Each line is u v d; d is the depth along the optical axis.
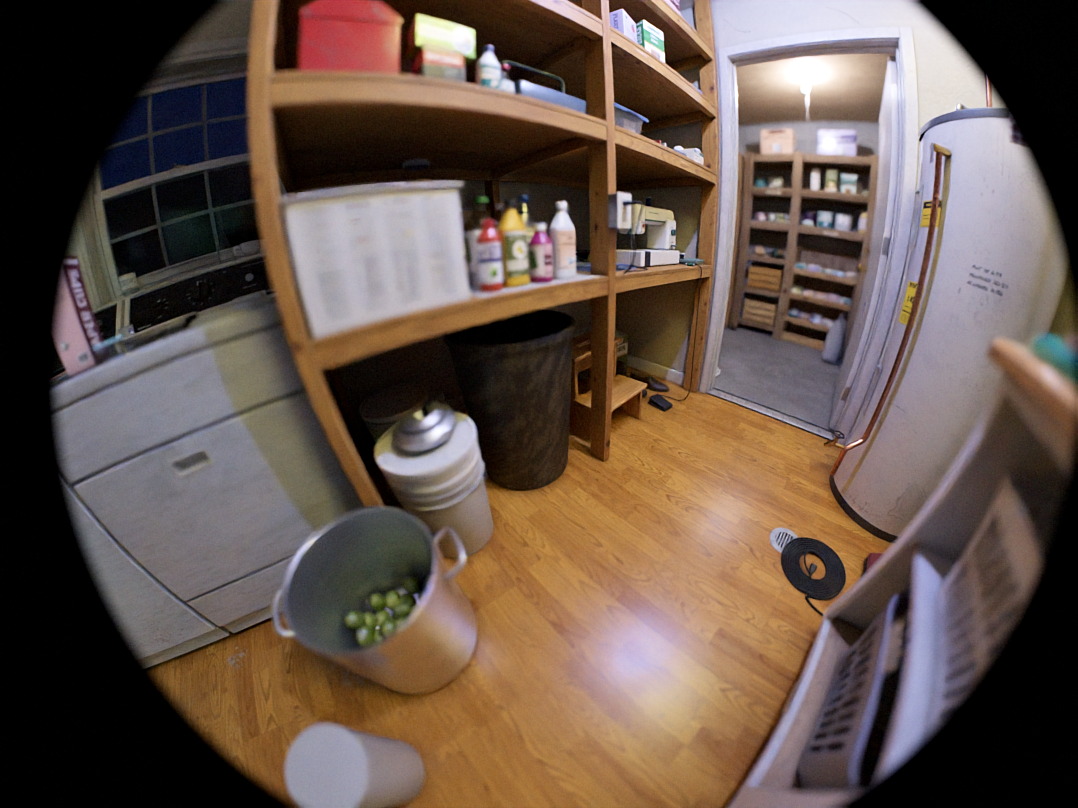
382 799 0.194
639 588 0.798
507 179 1.331
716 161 1.271
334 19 0.263
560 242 0.871
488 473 1.252
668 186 1.529
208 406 0.402
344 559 0.608
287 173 0.586
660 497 1.138
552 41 0.691
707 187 1.367
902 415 0.690
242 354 0.438
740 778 0.284
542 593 0.799
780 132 2.074
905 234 0.785
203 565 0.405
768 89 1.659
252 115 0.258
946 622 0.195
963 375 0.484
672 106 1.188
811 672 0.400
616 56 0.783
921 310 0.603
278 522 0.555
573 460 1.372
